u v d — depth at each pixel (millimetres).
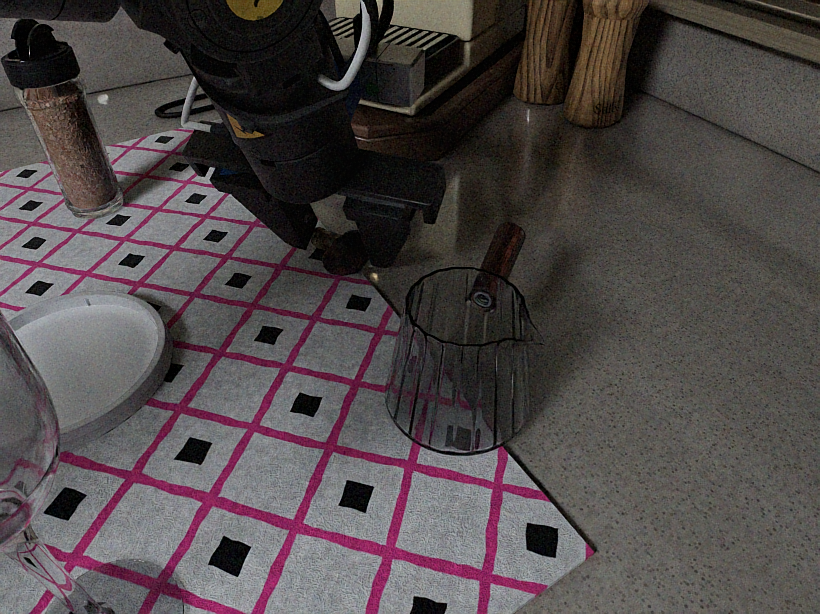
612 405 311
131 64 647
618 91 557
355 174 305
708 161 526
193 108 611
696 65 580
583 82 552
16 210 451
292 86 230
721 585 238
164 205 456
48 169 502
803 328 357
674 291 384
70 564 240
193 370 324
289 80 230
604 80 545
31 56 360
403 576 238
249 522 256
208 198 464
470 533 253
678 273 399
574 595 236
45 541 247
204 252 409
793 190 488
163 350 321
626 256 414
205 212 448
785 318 364
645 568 244
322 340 343
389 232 337
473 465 279
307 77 232
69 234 426
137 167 504
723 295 381
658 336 352
